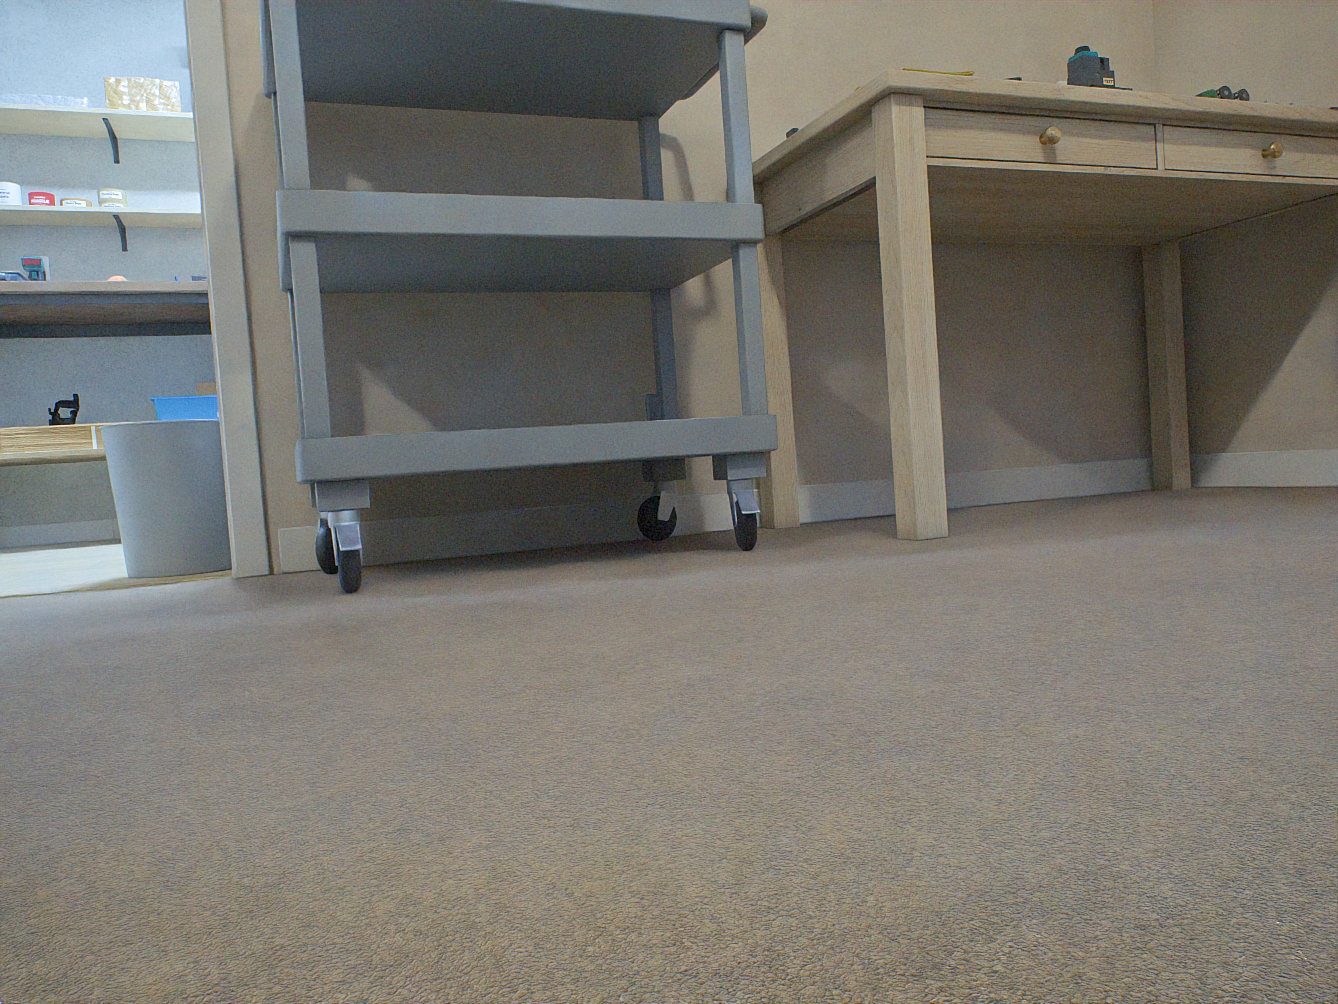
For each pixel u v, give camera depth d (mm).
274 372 1812
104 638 1120
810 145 1822
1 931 361
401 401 1892
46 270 4024
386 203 1405
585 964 307
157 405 3548
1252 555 1148
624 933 326
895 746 510
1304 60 2187
